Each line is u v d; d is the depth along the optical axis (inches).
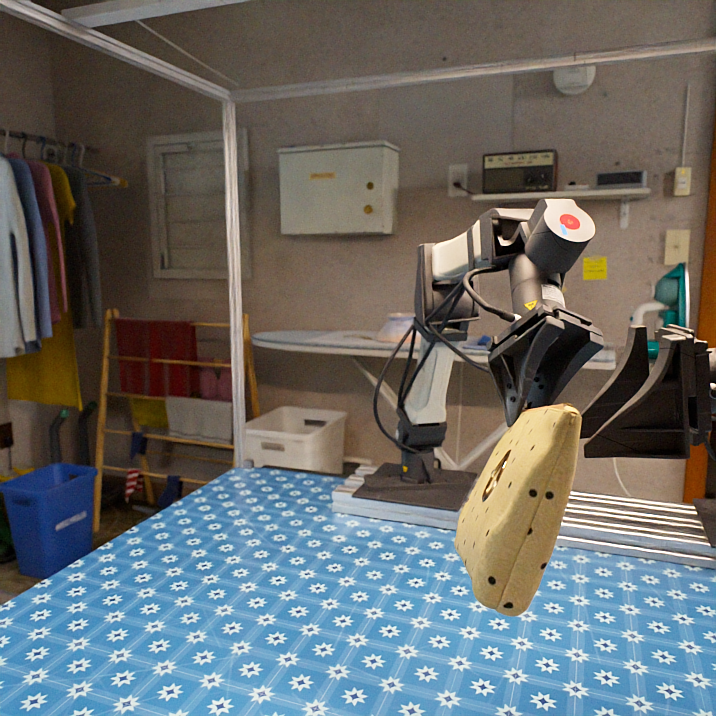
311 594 35.21
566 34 83.15
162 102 108.40
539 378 27.65
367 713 26.03
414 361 97.98
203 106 105.47
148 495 120.25
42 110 115.45
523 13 84.74
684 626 32.01
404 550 40.42
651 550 38.92
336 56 95.47
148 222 113.27
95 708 26.39
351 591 35.51
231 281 53.78
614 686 27.59
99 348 122.11
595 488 90.41
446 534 42.71
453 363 95.65
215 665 29.13
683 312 72.96
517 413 26.13
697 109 78.81
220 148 103.75
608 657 29.58
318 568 38.14
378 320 99.25
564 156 85.44
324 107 97.40
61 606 34.12
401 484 45.92
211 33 102.89
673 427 20.29
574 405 89.81
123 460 124.06
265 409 109.72
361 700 26.79
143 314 116.79
